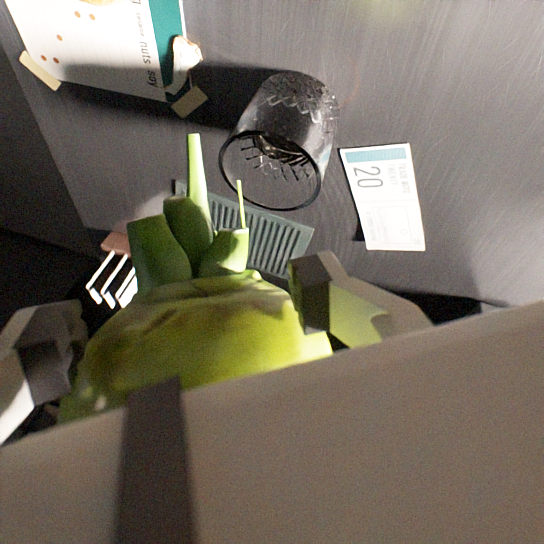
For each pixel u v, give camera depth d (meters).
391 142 0.343
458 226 0.385
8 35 0.392
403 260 0.445
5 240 2.879
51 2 0.348
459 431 0.054
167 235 0.124
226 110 0.374
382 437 0.054
